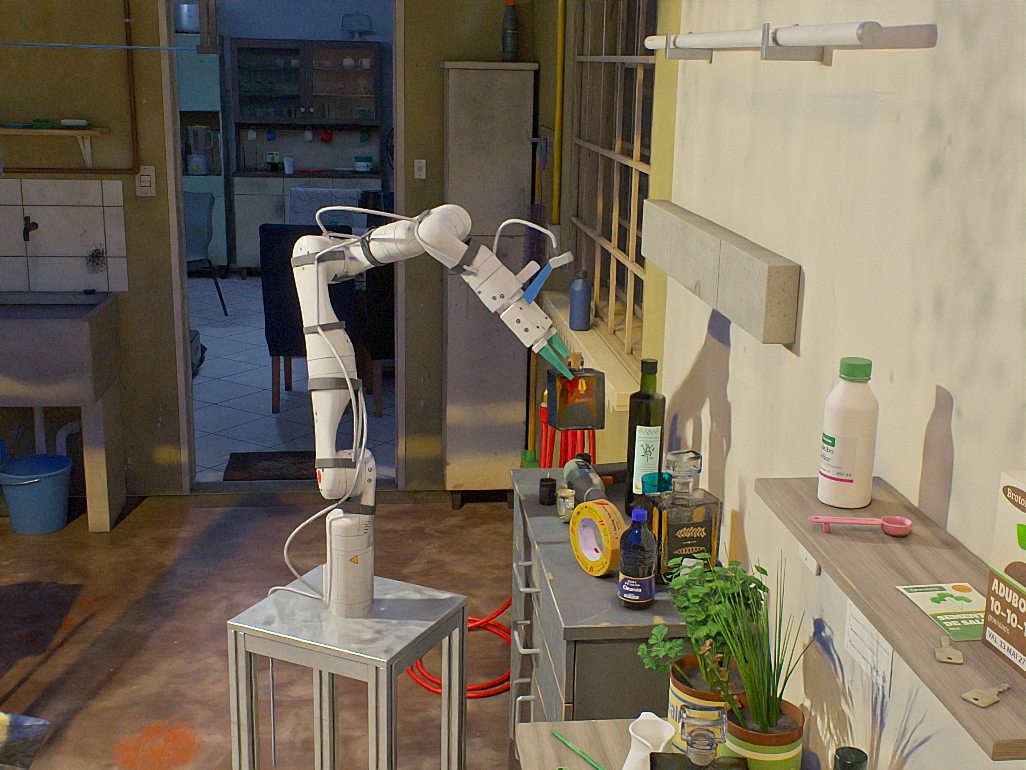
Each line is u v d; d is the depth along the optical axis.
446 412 5.026
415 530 4.933
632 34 3.966
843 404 1.431
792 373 1.909
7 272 4.974
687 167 2.534
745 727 1.627
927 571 1.284
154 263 5.033
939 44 1.411
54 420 5.147
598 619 2.042
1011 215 1.255
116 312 5.005
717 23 2.309
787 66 1.923
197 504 5.170
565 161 4.133
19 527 4.804
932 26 1.428
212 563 4.577
